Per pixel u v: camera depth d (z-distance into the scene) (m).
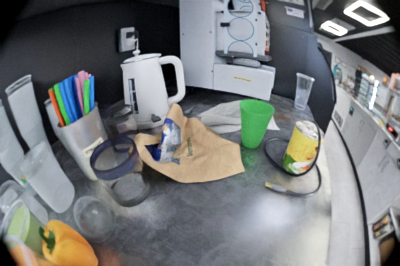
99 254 0.128
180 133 0.372
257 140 0.330
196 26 0.470
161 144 0.308
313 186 0.235
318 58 0.483
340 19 0.894
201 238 0.182
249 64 0.536
